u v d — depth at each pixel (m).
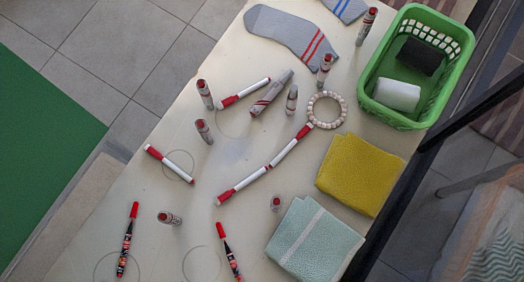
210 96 0.761
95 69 1.715
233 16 1.755
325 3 0.874
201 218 0.776
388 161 0.764
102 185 1.360
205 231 0.770
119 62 1.719
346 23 0.861
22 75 0.505
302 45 0.851
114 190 0.794
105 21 1.768
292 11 0.877
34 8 1.796
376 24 0.863
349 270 1.387
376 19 0.866
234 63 0.852
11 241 0.678
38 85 0.539
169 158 0.806
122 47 1.736
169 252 0.762
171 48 1.728
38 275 1.295
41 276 1.294
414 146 0.797
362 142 0.779
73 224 1.331
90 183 1.363
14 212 0.643
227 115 0.825
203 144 0.811
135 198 0.789
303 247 0.738
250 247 0.760
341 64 0.844
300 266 0.729
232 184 0.790
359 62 0.844
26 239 0.717
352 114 0.817
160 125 0.824
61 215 1.340
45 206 0.715
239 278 0.737
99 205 0.788
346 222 0.766
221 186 0.790
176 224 0.729
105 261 0.762
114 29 1.758
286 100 0.829
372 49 0.850
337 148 0.779
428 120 0.722
